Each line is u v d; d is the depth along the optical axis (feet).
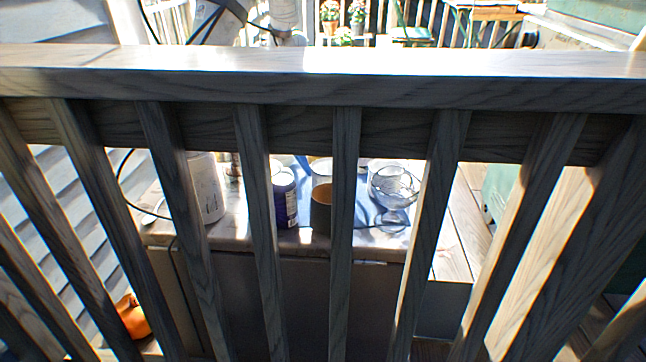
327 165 2.945
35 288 2.253
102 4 3.671
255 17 9.288
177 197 1.662
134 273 2.029
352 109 1.321
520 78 1.162
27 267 2.188
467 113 1.284
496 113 1.384
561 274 1.723
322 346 3.068
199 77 1.271
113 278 4.080
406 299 1.911
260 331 3.035
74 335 2.604
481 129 1.429
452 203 5.708
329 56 1.413
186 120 1.546
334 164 1.467
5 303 2.444
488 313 1.907
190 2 5.719
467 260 4.675
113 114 1.567
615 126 1.353
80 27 3.375
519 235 1.580
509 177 4.411
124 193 4.197
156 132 1.468
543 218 1.811
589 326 3.817
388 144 1.511
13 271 2.141
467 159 1.512
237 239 2.472
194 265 1.933
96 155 1.618
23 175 1.695
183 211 1.710
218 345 2.386
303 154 1.583
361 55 1.422
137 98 1.346
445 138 1.349
